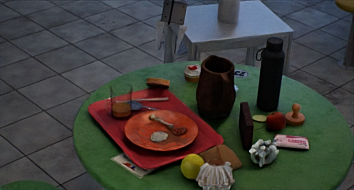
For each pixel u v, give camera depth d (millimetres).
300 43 4373
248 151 1945
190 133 1981
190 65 2325
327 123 2099
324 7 4952
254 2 2961
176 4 2218
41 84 3763
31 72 3886
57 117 3458
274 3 4988
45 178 2998
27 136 3292
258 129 2053
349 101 3715
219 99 2043
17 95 3644
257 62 4104
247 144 1939
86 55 4107
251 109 2159
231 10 2710
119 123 2044
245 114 1960
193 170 1777
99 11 4733
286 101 2213
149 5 4866
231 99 2066
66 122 3419
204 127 2020
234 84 2252
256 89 2278
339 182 1841
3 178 2987
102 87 2253
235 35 2639
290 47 2737
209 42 2596
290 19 4726
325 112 2158
